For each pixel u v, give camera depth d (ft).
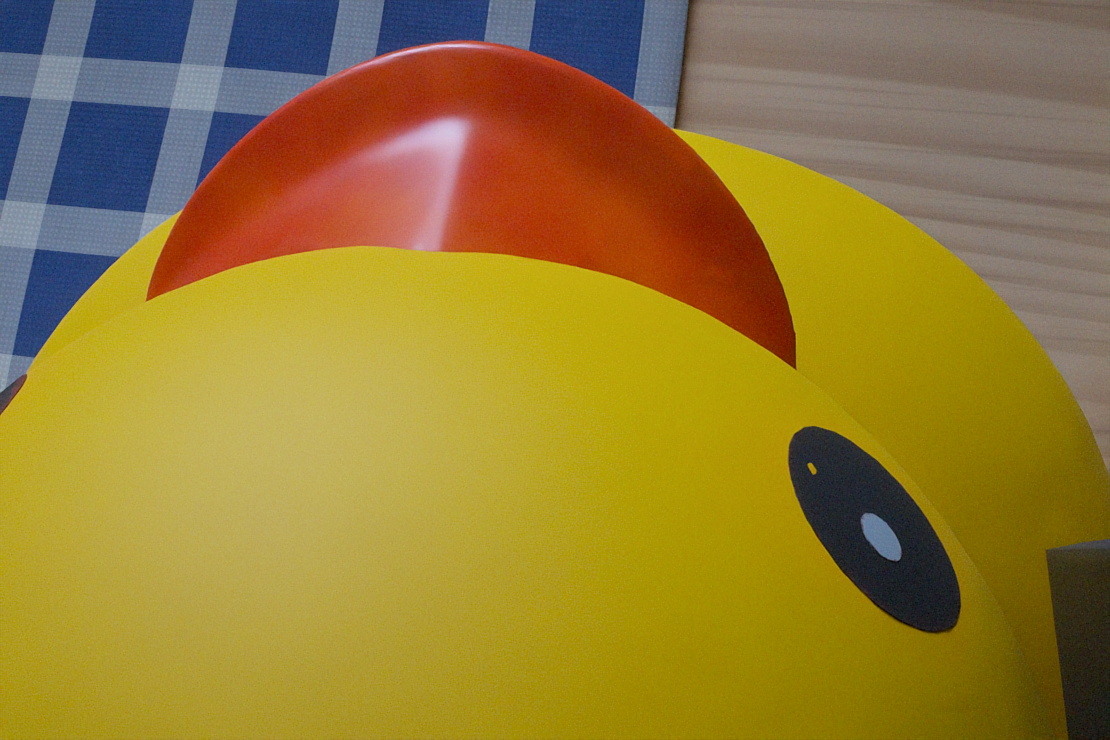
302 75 1.489
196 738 0.186
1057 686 0.341
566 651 0.191
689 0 1.455
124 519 0.201
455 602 0.192
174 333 0.225
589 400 0.212
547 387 0.212
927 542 0.229
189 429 0.208
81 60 1.525
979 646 0.225
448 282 0.229
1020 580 0.338
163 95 1.507
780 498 0.214
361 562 0.194
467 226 0.245
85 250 1.495
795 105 1.427
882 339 0.340
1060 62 1.398
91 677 0.192
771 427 0.223
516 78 0.259
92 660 0.193
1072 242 1.374
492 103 0.259
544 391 0.212
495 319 0.222
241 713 0.187
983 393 0.346
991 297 0.369
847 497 0.221
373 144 0.260
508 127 0.258
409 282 0.228
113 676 0.191
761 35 1.441
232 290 0.233
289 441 0.204
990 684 0.222
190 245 0.268
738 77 1.438
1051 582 0.259
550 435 0.207
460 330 0.218
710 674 0.195
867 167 1.409
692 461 0.211
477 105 0.258
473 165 0.253
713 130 1.434
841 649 0.205
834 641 0.205
